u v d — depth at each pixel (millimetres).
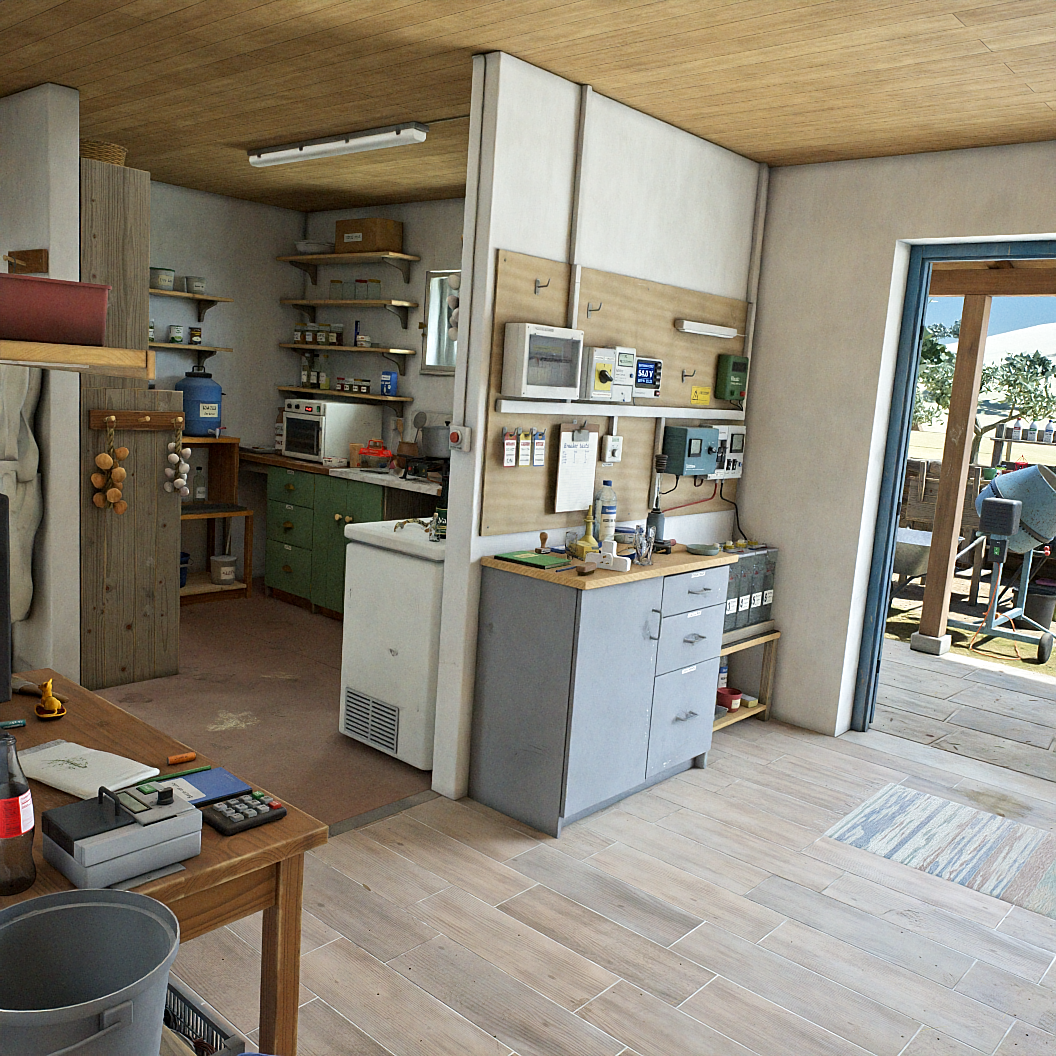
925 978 2533
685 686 3589
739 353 4328
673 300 3883
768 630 4384
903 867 3132
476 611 3318
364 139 4145
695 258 3975
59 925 1128
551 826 3171
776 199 4299
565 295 3390
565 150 3293
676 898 2843
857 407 4125
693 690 3637
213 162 5052
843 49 2798
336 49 3112
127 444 4179
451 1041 2166
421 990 2338
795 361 4294
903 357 4141
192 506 5829
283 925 1534
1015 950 2693
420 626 3501
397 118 3911
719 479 4367
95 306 1195
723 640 4085
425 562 3473
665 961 2526
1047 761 4185
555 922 2672
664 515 4077
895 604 7272
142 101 3925
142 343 4159
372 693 3709
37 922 1114
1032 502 5952
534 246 3253
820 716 4335
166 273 5657
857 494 4151
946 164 3821
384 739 3679
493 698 3305
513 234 3170
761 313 4385
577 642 3049
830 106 3349
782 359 4334
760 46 2820
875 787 3768
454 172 4880
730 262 4178
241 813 1530
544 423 3412
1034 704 4996
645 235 3700
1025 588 6495
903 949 2659
